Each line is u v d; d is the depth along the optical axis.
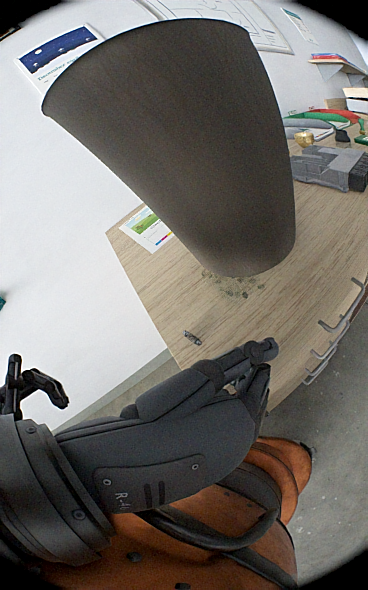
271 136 0.128
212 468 0.056
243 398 0.078
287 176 0.169
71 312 0.788
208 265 0.271
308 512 0.349
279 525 0.081
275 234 0.206
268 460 0.354
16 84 0.190
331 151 0.298
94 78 0.066
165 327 0.277
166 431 0.057
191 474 0.051
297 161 0.341
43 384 0.135
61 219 0.582
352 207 0.230
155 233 0.464
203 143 0.120
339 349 0.790
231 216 0.179
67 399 0.152
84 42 0.179
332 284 0.197
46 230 0.573
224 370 0.087
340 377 0.711
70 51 0.190
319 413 0.672
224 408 0.069
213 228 0.194
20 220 0.503
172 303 0.299
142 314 0.979
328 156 0.307
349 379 0.676
